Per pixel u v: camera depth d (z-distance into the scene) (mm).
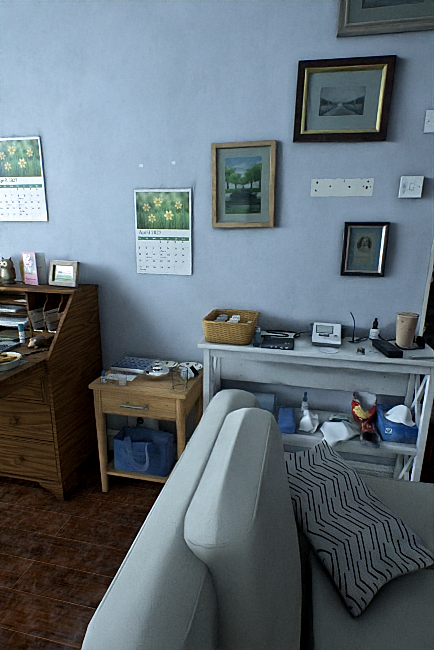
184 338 2017
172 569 495
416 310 1736
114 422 2244
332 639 770
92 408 2061
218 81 1680
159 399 1708
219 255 1868
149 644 410
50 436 1770
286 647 617
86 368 1975
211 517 556
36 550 1558
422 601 855
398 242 1683
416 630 793
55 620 1280
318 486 1020
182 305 1973
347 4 1491
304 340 1734
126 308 2046
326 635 778
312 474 1053
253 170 1726
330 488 1012
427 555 886
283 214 1758
